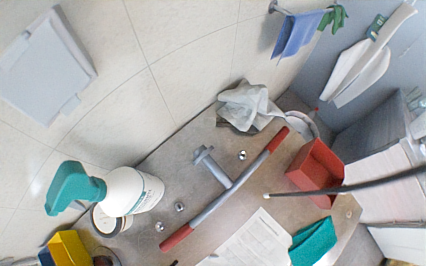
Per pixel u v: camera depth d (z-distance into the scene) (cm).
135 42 14.8
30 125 8.7
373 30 43.0
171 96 28.2
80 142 17.7
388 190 49.0
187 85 29.4
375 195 61.7
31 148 9.9
